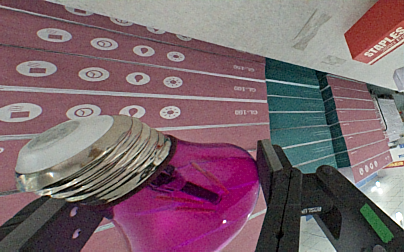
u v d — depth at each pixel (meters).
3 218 0.220
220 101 0.484
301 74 0.961
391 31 0.263
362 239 0.057
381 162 1.074
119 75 0.356
